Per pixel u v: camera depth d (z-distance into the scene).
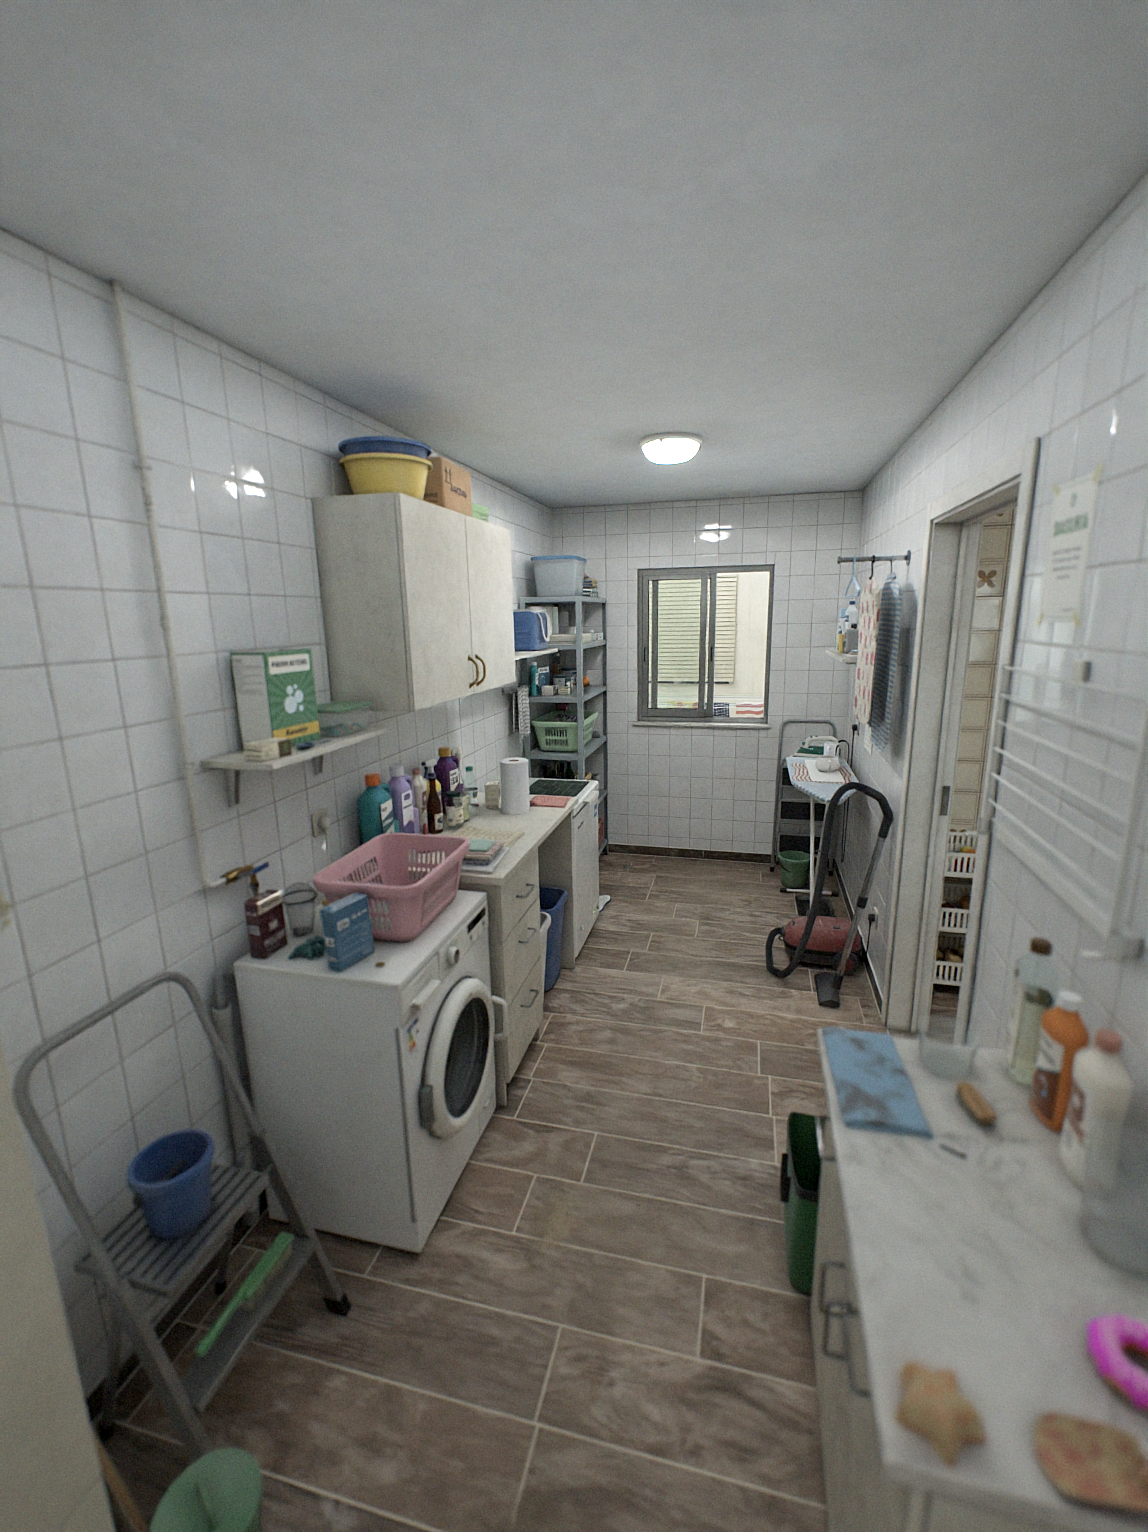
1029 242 1.362
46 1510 0.994
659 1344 1.655
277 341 1.780
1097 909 1.174
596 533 4.600
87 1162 1.487
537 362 1.960
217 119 0.989
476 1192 2.102
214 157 1.070
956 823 3.243
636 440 2.861
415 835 2.258
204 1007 1.644
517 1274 1.838
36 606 1.338
